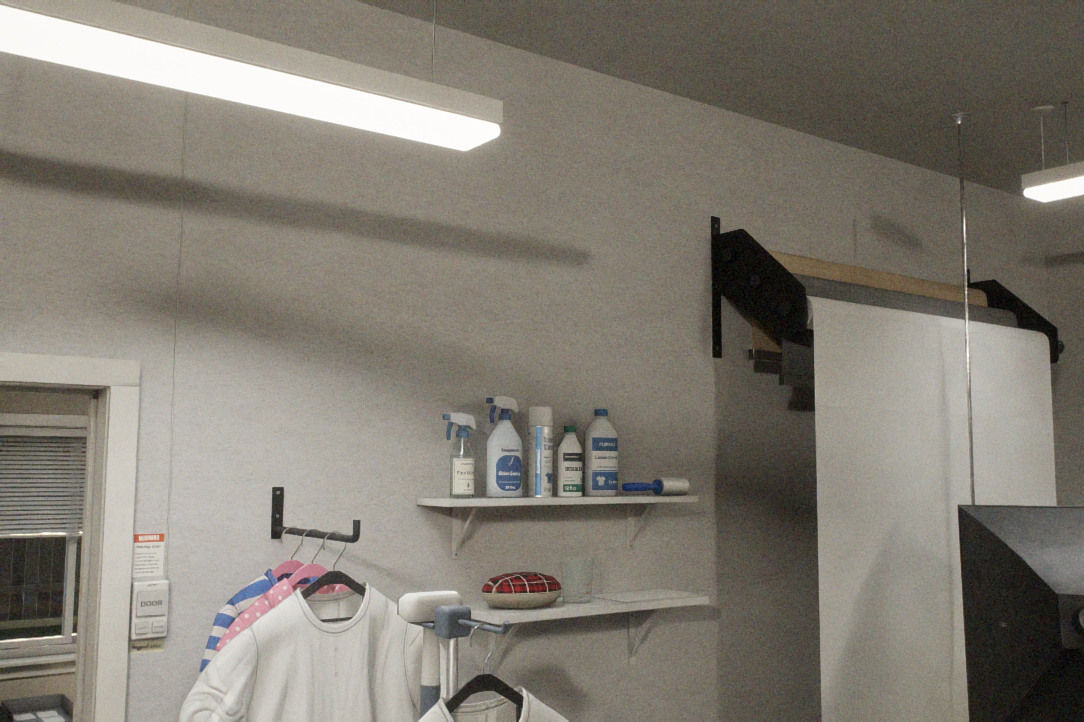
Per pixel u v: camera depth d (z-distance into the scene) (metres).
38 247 2.158
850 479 3.112
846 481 3.100
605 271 3.068
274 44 1.732
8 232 2.127
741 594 3.299
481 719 1.676
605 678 2.950
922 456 3.335
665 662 3.088
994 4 2.640
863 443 3.162
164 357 2.293
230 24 2.442
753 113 3.465
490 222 2.838
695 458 3.226
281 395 2.446
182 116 2.358
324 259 2.538
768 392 3.447
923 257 4.033
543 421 2.749
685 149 3.305
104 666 2.159
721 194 3.388
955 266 4.159
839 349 3.129
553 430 2.910
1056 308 4.528
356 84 1.817
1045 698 2.637
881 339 3.256
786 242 3.560
